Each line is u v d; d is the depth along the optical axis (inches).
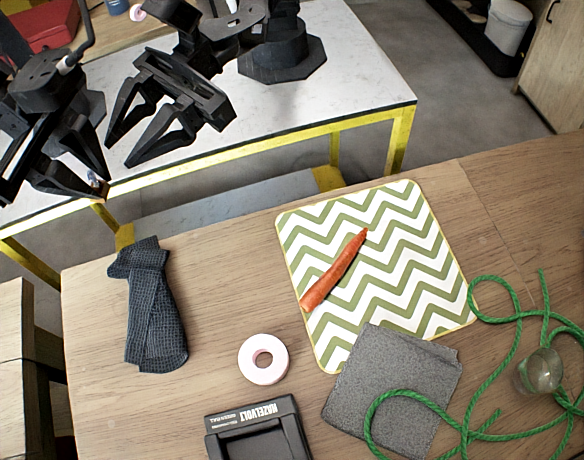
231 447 18.46
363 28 35.94
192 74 14.31
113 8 50.76
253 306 22.88
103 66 34.58
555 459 17.59
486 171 27.47
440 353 20.95
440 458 18.25
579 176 27.41
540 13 82.41
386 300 22.84
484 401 19.90
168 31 50.38
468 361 21.08
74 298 22.98
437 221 25.48
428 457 18.58
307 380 20.82
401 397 19.79
